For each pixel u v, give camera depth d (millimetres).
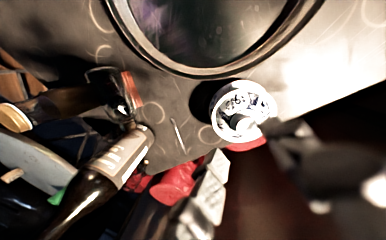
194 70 188
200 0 149
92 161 164
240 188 756
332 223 404
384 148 456
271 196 614
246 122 159
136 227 1067
